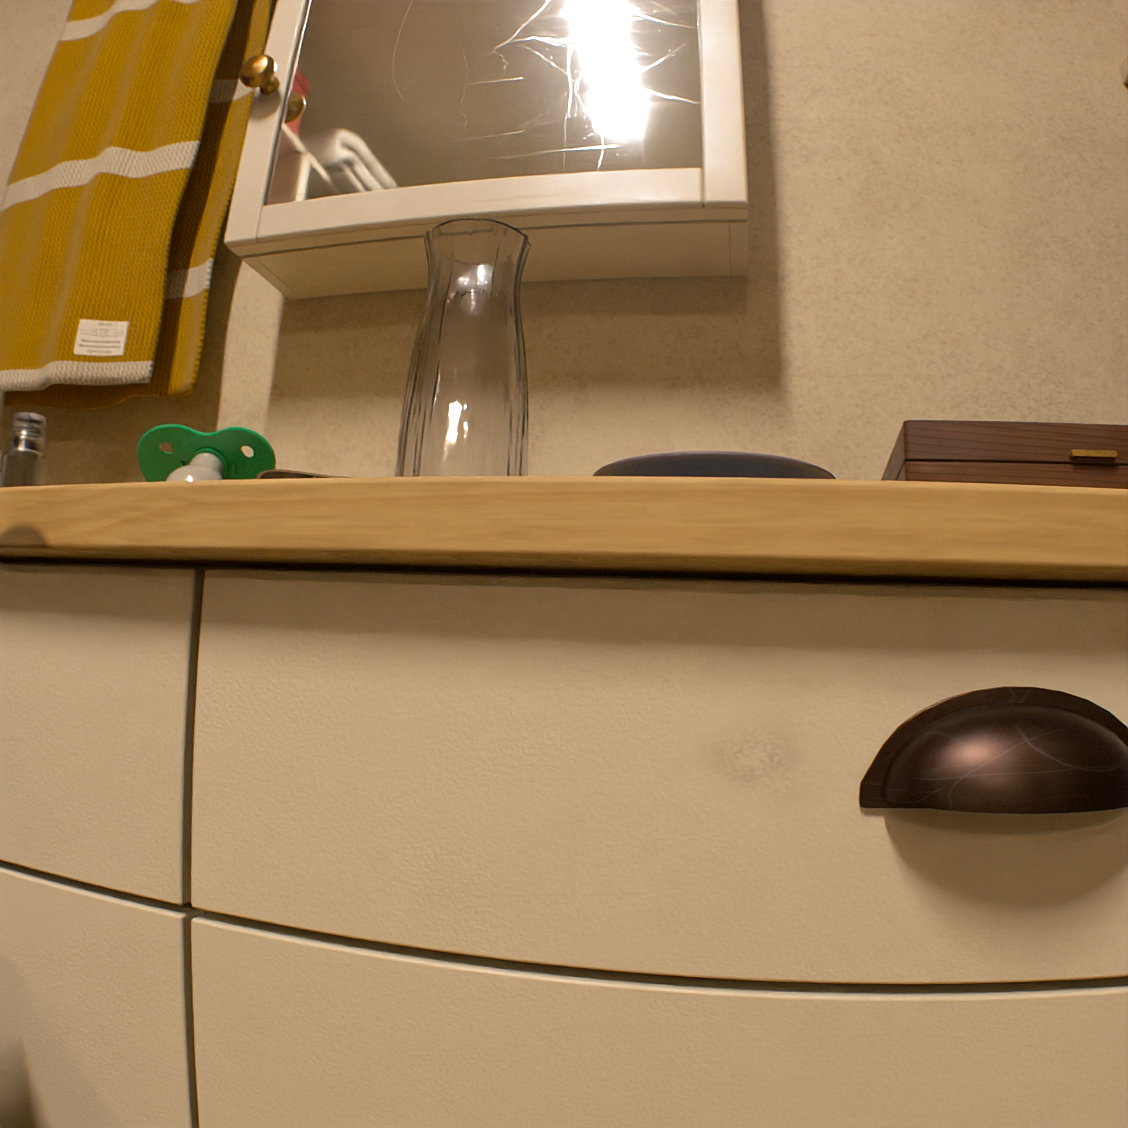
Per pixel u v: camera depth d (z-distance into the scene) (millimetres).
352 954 295
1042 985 256
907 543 255
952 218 677
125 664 327
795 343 692
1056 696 258
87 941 317
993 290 664
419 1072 285
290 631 314
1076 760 234
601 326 726
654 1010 273
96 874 319
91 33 807
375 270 723
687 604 287
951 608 270
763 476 341
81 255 728
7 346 747
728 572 290
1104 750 237
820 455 678
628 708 287
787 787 274
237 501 300
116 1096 307
